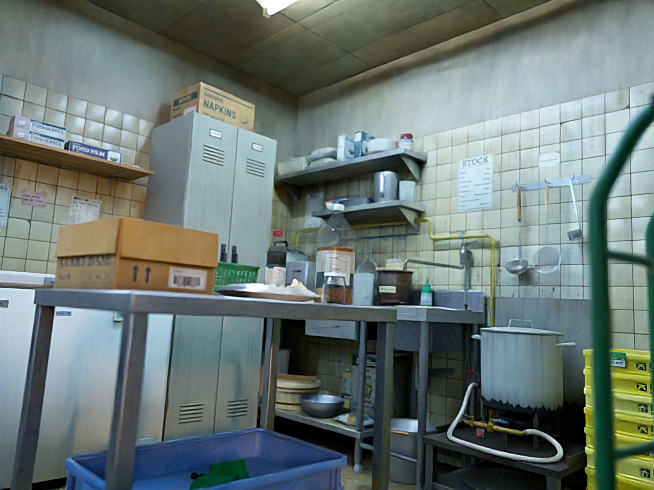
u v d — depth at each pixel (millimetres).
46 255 2682
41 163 2691
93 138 2883
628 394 1797
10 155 2592
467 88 2948
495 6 2738
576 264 2409
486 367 2221
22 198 2616
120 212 2968
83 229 1158
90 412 2181
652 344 898
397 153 2936
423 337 2319
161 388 2409
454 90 3008
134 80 3072
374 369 2788
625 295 2250
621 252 741
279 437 1582
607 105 2405
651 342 901
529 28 2731
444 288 2881
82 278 1140
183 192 2751
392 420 2621
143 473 1384
